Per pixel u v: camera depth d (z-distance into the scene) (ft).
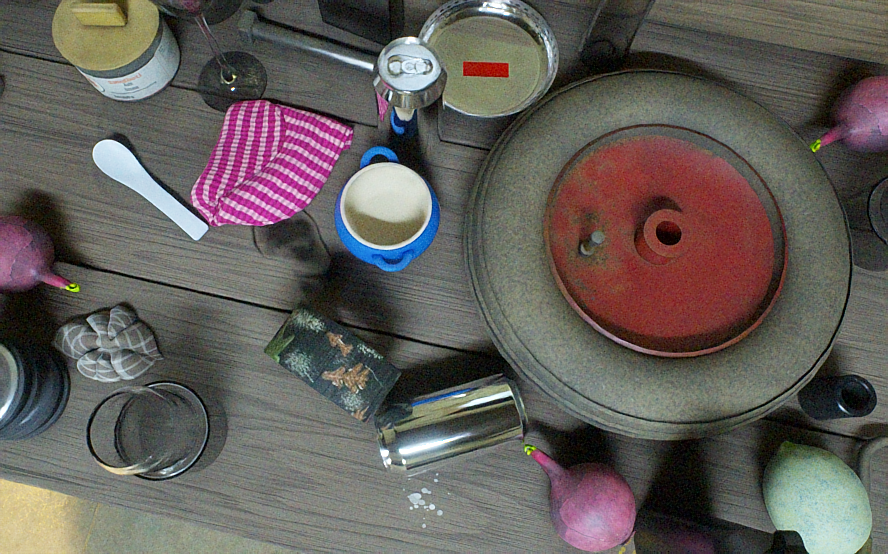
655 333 1.732
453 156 2.050
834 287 1.667
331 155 2.028
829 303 1.656
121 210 2.004
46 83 2.111
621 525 1.575
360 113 2.086
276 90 2.106
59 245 1.975
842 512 1.571
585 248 1.751
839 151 2.059
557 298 1.668
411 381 1.878
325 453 1.828
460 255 1.971
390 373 1.626
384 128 1.869
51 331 1.910
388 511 1.790
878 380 1.881
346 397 1.550
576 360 1.618
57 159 2.045
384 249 1.799
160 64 2.006
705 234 1.814
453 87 2.107
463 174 2.035
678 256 1.717
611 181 1.844
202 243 1.978
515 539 1.773
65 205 2.007
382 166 1.908
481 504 1.795
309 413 1.855
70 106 2.091
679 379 1.604
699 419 1.614
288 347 1.570
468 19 2.170
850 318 1.926
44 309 1.927
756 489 1.806
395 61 1.681
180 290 1.943
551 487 1.702
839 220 1.726
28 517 4.442
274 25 2.166
